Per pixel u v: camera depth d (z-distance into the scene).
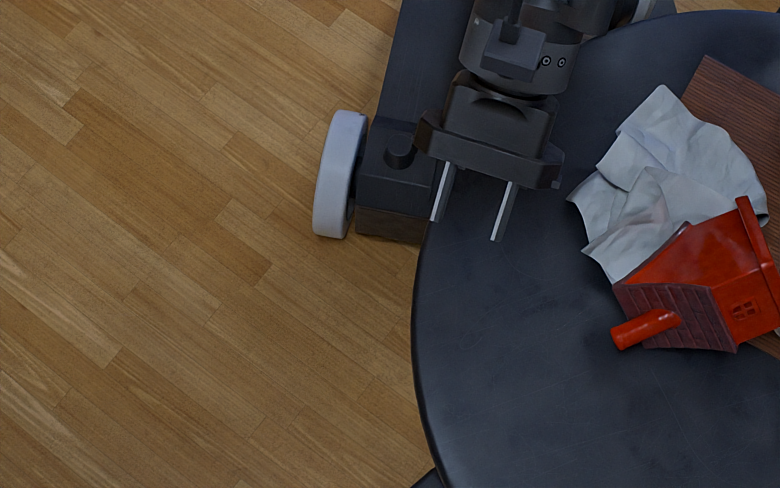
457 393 1.010
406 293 1.816
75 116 1.908
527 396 1.011
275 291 1.811
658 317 0.976
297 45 1.969
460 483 0.982
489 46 0.737
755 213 1.000
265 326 1.790
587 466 0.990
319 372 1.766
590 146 1.100
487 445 0.995
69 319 1.783
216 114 1.917
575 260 1.058
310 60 1.959
